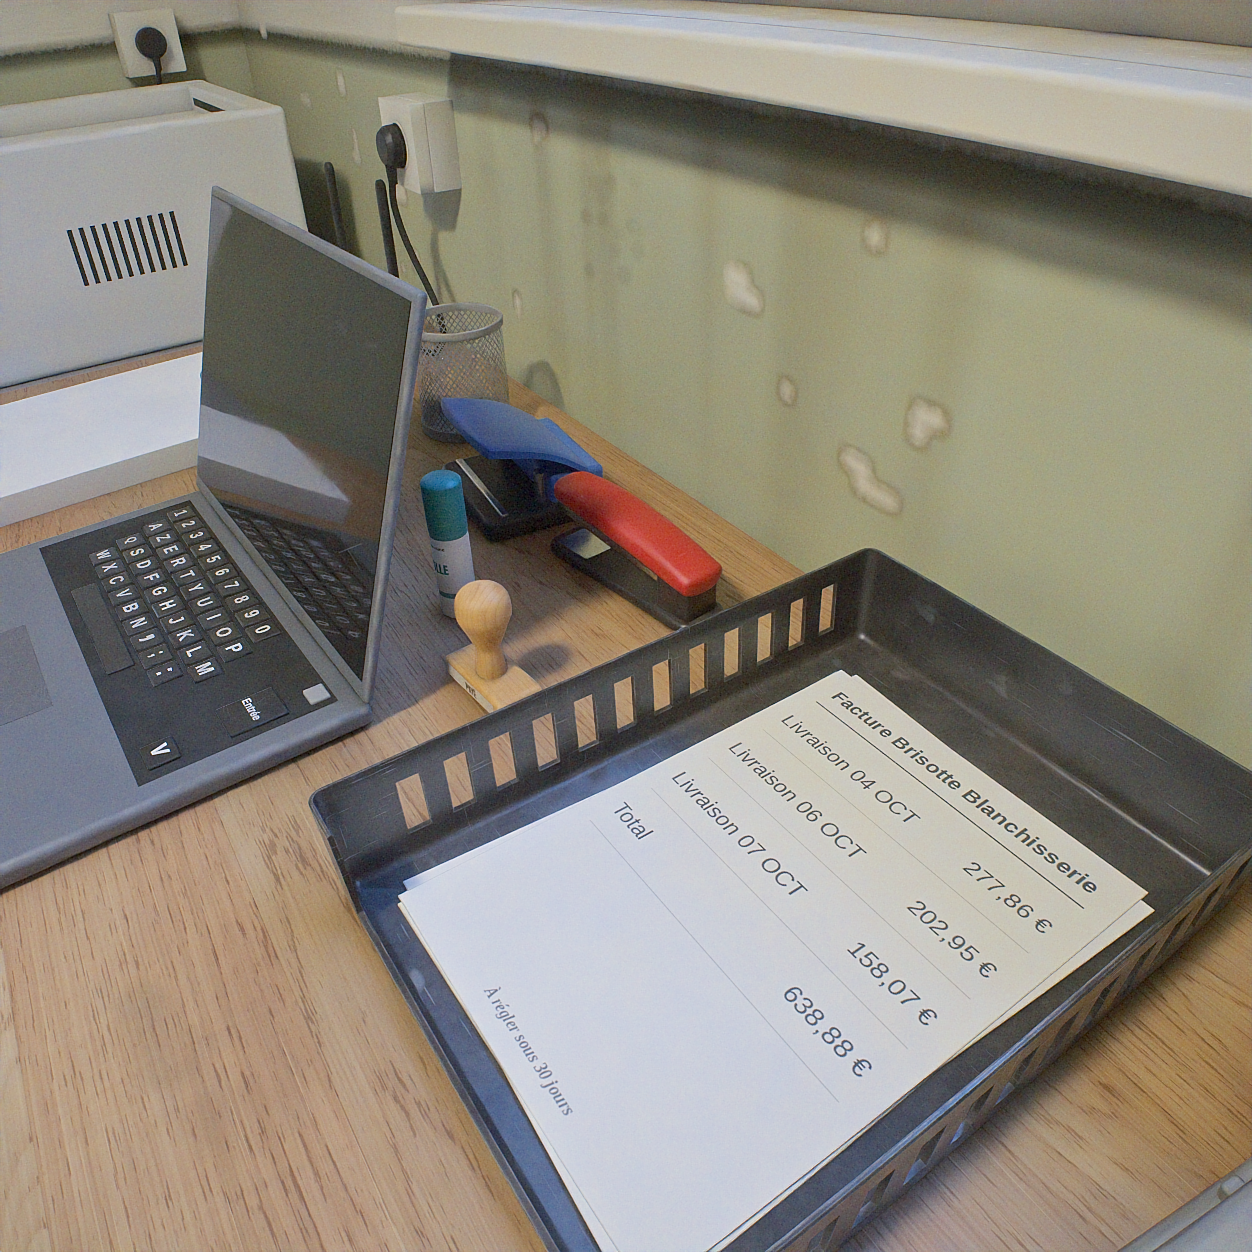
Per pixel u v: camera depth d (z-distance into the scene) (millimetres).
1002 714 518
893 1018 384
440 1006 398
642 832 467
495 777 510
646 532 606
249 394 626
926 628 545
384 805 440
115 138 974
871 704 537
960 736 520
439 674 581
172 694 546
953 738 519
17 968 419
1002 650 504
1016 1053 311
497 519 696
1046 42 438
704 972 404
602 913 429
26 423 845
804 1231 270
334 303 507
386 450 476
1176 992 396
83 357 1061
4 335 1006
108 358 1077
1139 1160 341
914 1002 389
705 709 540
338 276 500
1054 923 417
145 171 1005
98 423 838
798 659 571
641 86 648
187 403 867
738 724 527
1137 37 463
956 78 382
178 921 439
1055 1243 320
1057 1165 342
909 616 554
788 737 518
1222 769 418
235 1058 384
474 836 472
